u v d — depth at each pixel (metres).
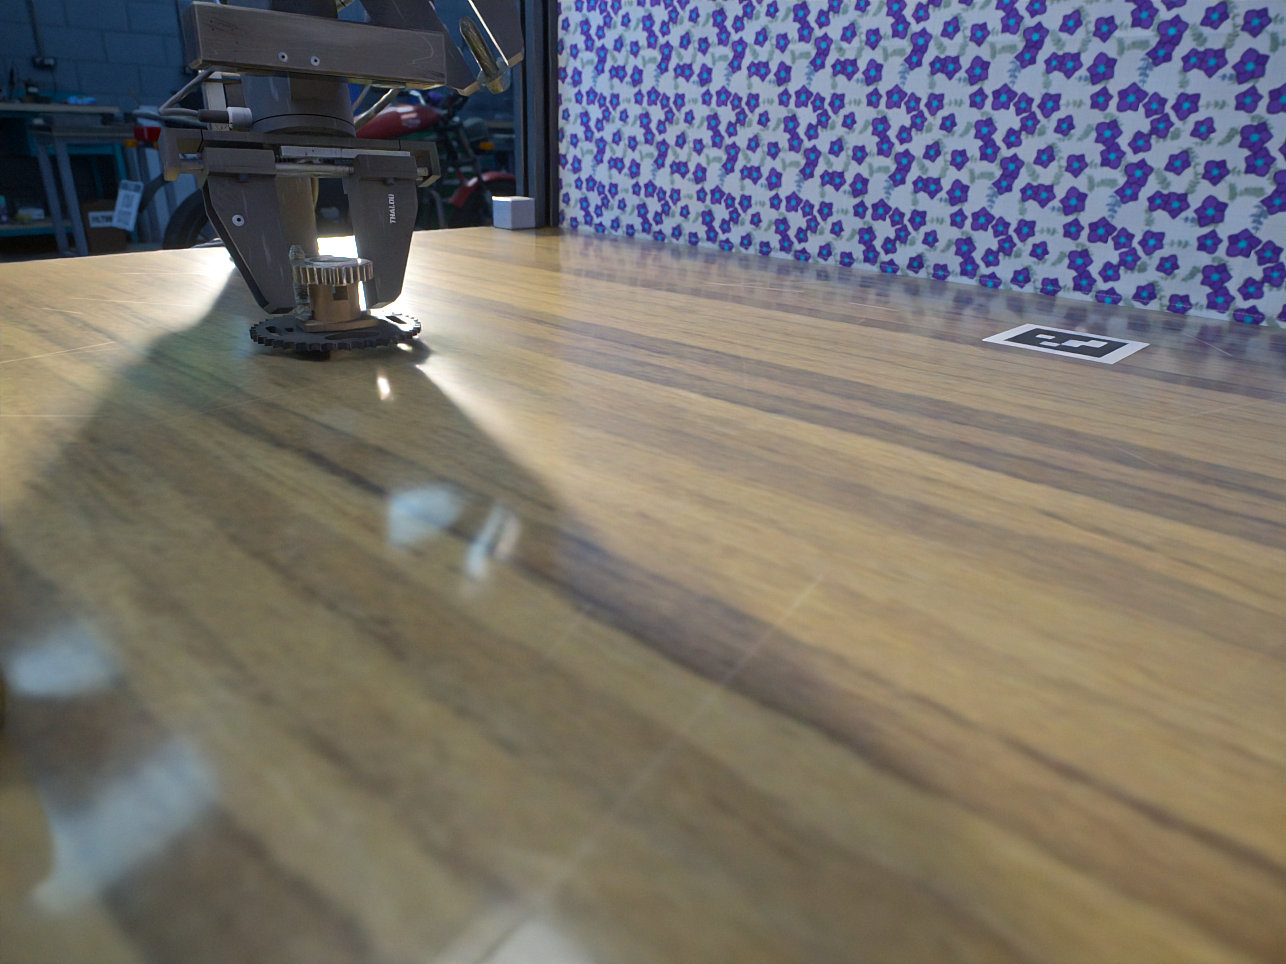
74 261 0.754
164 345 0.493
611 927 0.144
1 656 0.210
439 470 0.330
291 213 0.787
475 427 0.377
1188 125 0.642
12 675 0.203
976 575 0.264
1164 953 0.143
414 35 0.454
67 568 0.251
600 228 1.073
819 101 0.834
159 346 0.491
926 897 0.152
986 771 0.182
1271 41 0.598
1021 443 0.379
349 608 0.235
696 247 0.966
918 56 0.760
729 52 0.886
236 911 0.145
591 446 0.359
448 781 0.175
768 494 0.318
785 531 0.289
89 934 0.140
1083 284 0.719
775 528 0.291
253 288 0.491
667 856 0.159
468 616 0.233
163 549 0.264
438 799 0.170
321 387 0.426
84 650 0.214
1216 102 0.627
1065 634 0.234
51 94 5.740
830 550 0.277
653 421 0.392
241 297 0.628
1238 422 0.417
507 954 0.139
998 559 0.274
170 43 6.190
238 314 0.575
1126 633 0.235
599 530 0.285
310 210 0.807
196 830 0.161
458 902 0.148
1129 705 0.205
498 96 8.348
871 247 0.837
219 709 0.194
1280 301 0.633
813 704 0.202
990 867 0.158
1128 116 0.666
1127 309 0.688
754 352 0.519
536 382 0.445
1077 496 0.324
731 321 0.601
